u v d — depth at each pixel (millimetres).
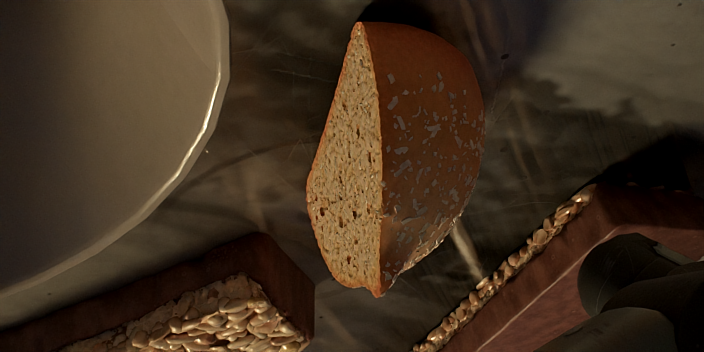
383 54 216
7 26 176
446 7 225
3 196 175
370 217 224
